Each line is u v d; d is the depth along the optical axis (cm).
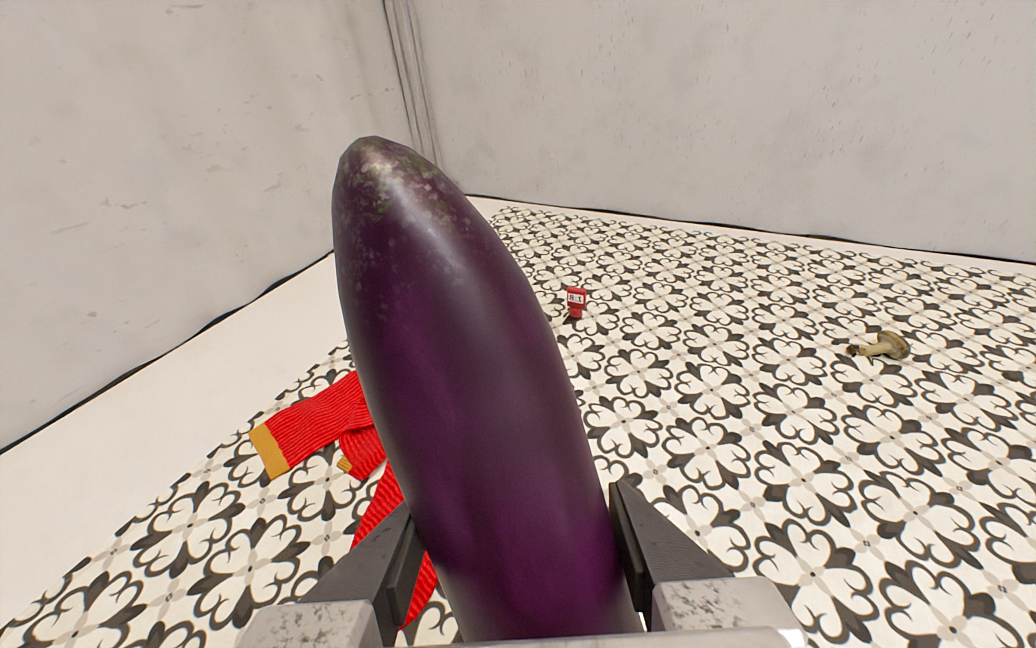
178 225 53.4
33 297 43.1
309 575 31.6
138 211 49.6
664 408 43.0
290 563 32.3
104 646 28.5
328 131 71.3
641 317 55.9
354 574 8.0
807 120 63.5
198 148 54.0
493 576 7.7
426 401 7.7
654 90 69.9
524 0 69.8
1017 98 53.2
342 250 7.8
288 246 68.6
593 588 8.1
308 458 40.1
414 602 29.4
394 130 86.4
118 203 47.5
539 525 7.8
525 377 8.1
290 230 68.1
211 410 46.0
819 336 51.0
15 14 38.0
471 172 95.1
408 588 8.6
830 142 64.1
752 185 72.7
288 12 60.8
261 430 42.6
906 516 33.0
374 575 7.9
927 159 60.3
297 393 47.4
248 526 34.9
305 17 62.9
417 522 8.5
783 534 32.3
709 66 64.6
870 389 43.8
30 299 42.9
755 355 48.8
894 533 32.0
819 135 63.9
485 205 92.3
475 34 76.5
